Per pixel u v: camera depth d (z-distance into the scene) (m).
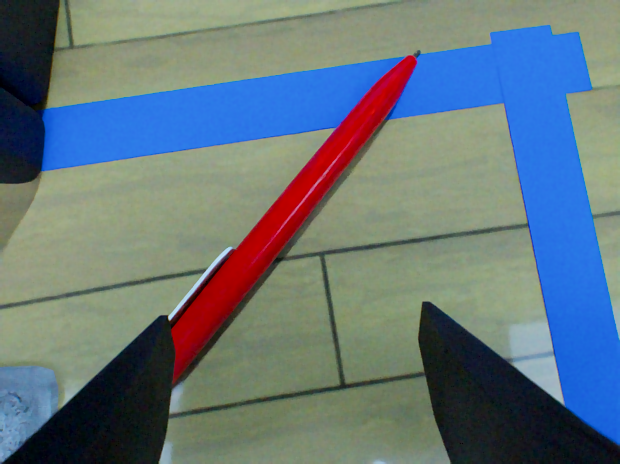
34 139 0.143
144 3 0.159
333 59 0.156
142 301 0.147
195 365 0.144
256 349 0.145
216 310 0.136
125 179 0.151
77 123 0.153
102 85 0.155
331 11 0.159
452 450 0.087
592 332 0.146
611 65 0.157
